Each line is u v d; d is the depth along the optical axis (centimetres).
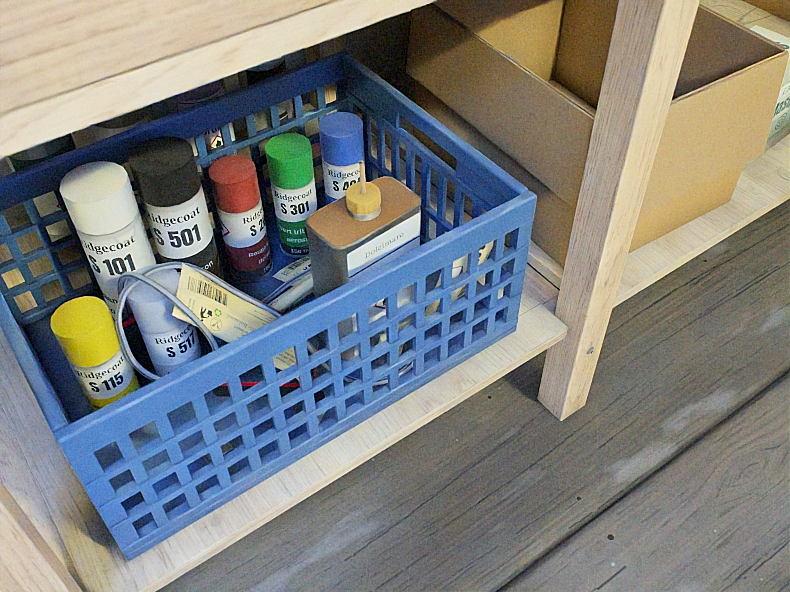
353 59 92.4
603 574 87.5
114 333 72.0
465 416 102.1
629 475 95.8
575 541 90.2
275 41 41.7
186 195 79.3
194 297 73.0
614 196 74.1
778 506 92.8
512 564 88.4
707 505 93.0
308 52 114.7
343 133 88.9
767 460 97.0
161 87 39.3
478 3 106.5
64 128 37.6
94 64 36.4
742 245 123.3
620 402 103.2
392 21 125.9
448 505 93.5
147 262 82.2
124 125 102.6
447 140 81.9
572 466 96.8
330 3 42.4
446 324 79.8
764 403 102.7
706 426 100.7
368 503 93.8
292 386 80.8
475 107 95.9
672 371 106.6
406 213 76.5
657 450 98.1
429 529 91.5
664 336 110.8
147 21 36.6
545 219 95.2
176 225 81.1
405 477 96.2
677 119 83.4
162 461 77.3
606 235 77.6
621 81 67.1
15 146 36.7
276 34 41.4
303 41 42.7
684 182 90.5
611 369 106.9
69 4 34.1
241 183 83.4
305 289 84.6
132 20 36.2
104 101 38.0
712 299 115.5
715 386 104.8
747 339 110.2
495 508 93.1
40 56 34.7
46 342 88.0
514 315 87.4
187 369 61.2
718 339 110.3
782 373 106.7
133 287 72.1
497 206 80.5
